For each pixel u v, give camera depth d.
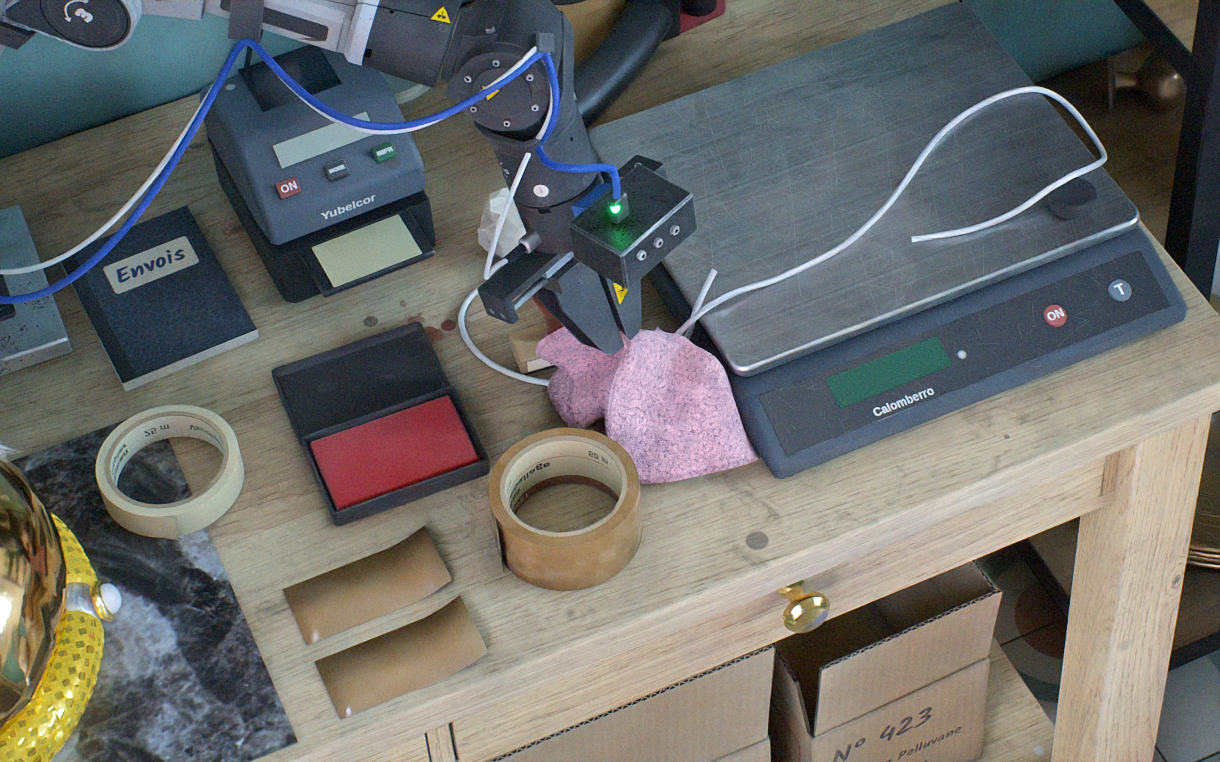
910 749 2.218
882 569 1.832
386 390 1.812
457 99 1.583
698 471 1.737
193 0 1.570
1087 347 1.789
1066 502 1.877
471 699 1.655
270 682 1.652
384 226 1.851
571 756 1.956
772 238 1.822
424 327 1.854
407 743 1.726
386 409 1.784
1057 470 1.769
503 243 1.866
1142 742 2.141
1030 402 1.783
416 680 1.650
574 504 1.741
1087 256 1.819
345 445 1.766
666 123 1.905
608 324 1.701
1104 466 1.871
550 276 1.654
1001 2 2.371
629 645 1.690
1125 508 1.892
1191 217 2.000
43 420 1.812
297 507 1.750
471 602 1.691
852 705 2.118
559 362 1.777
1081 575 2.016
